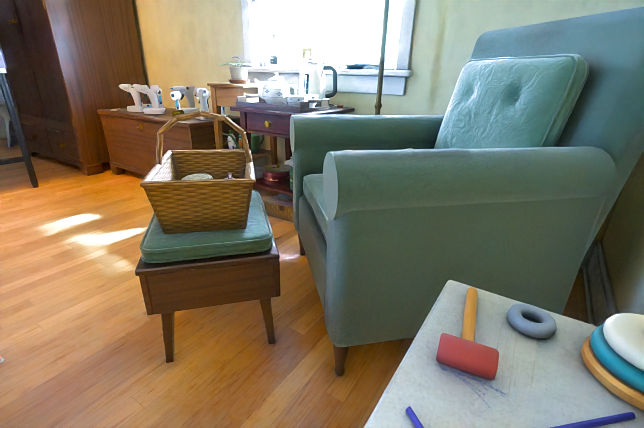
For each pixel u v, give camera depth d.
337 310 0.803
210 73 2.404
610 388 0.379
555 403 0.368
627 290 0.979
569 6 1.277
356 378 0.936
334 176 0.690
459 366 0.393
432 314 0.499
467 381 0.390
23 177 2.517
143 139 2.283
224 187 0.847
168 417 0.818
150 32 2.617
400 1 1.656
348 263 0.750
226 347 1.028
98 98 2.534
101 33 2.453
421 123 1.365
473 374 0.393
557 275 0.898
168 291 0.871
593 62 0.877
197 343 1.040
